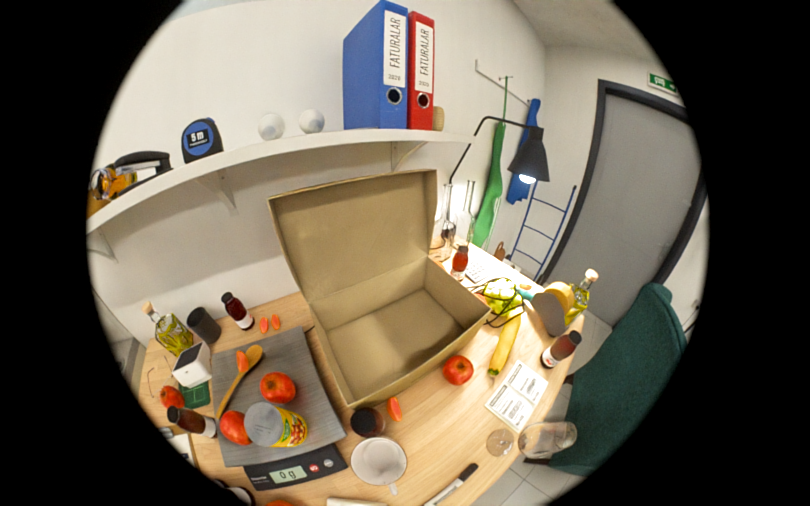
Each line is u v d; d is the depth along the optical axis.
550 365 0.292
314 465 0.134
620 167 0.760
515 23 0.547
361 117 0.331
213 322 0.337
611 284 0.971
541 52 0.814
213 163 0.157
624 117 0.577
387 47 0.219
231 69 0.205
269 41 0.219
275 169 0.382
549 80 0.955
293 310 0.489
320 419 0.215
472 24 0.450
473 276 0.623
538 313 0.427
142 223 0.174
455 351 0.365
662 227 0.481
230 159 0.170
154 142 0.149
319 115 0.313
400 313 0.506
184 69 0.126
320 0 0.212
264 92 0.282
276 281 0.501
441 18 0.387
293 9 0.197
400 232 0.455
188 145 0.147
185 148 0.146
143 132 0.115
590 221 1.124
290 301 0.517
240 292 0.432
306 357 0.331
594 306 1.134
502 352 0.338
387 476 0.127
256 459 0.099
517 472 0.298
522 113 0.942
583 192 1.065
